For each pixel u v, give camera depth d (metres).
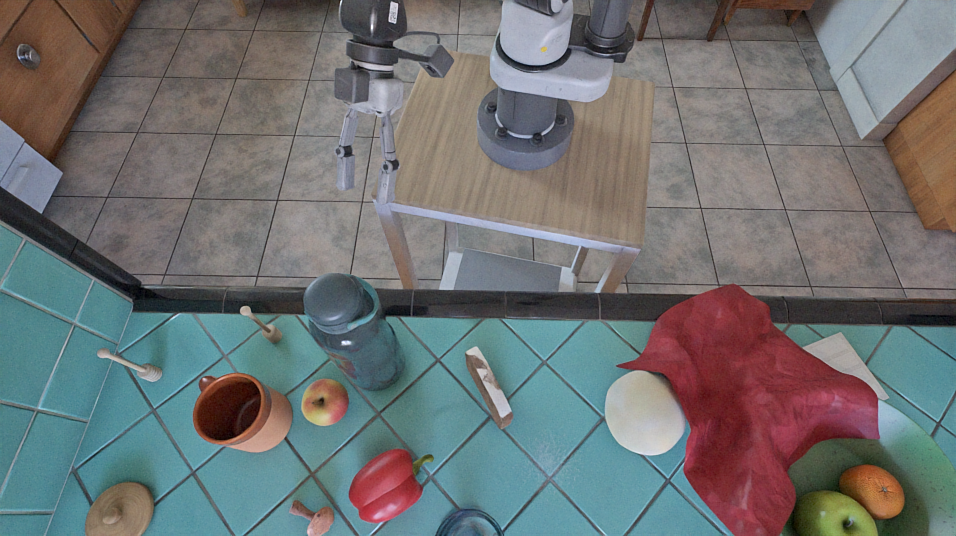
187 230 1.857
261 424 0.569
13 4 1.745
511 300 0.735
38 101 1.849
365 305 0.496
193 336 0.710
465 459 0.635
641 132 0.866
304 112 2.148
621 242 0.764
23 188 1.711
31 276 0.563
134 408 0.661
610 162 0.833
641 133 0.865
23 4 1.782
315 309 0.457
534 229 0.785
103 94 2.186
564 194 0.801
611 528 0.600
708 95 2.225
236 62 2.293
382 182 0.462
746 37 2.417
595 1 0.653
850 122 2.156
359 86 0.405
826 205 1.944
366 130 2.103
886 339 0.719
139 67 2.270
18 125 1.772
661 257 1.824
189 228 1.861
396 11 0.402
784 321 0.730
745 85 2.259
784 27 2.456
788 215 1.920
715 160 2.046
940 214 1.832
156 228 1.860
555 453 0.640
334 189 1.954
